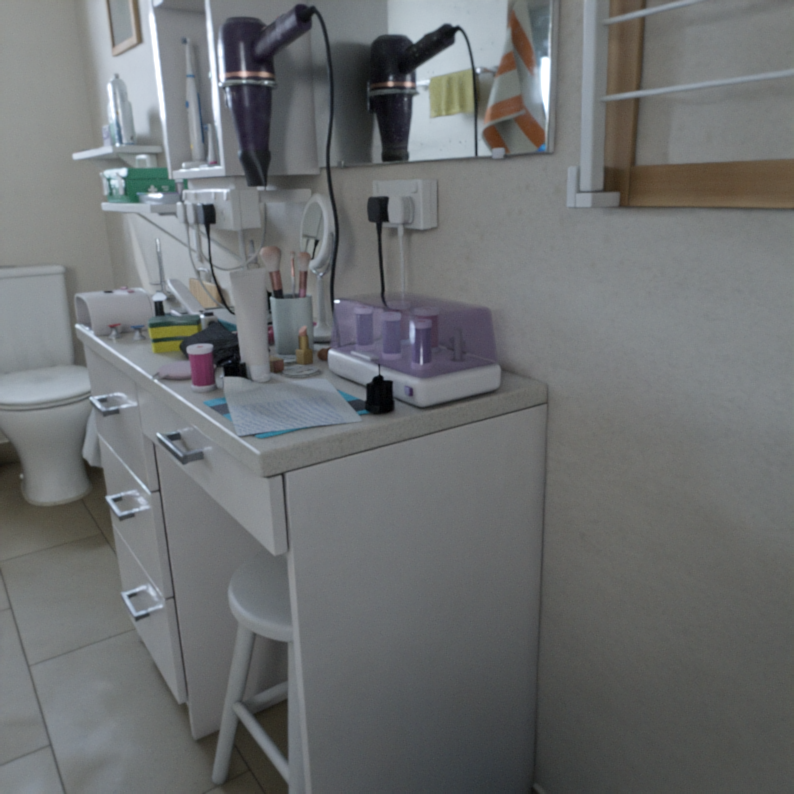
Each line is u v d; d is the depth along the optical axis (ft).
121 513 4.595
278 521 2.601
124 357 3.944
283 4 4.209
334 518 2.720
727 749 2.817
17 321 8.786
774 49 2.187
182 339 4.056
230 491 2.909
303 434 2.648
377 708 3.088
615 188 2.712
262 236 5.239
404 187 3.692
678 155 2.515
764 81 2.229
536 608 3.573
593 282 2.934
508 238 3.296
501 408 3.104
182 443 3.369
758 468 2.486
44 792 4.328
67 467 8.300
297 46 4.315
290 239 5.148
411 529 2.962
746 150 2.315
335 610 2.827
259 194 4.541
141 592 4.939
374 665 3.019
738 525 2.592
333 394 3.118
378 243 3.895
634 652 3.129
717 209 2.433
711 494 2.660
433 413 2.887
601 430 3.047
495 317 3.473
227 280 6.325
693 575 2.795
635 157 2.660
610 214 2.801
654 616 2.997
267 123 4.017
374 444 2.749
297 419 2.796
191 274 7.103
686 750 2.990
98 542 7.387
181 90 4.959
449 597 3.189
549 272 3.125
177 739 4.717
